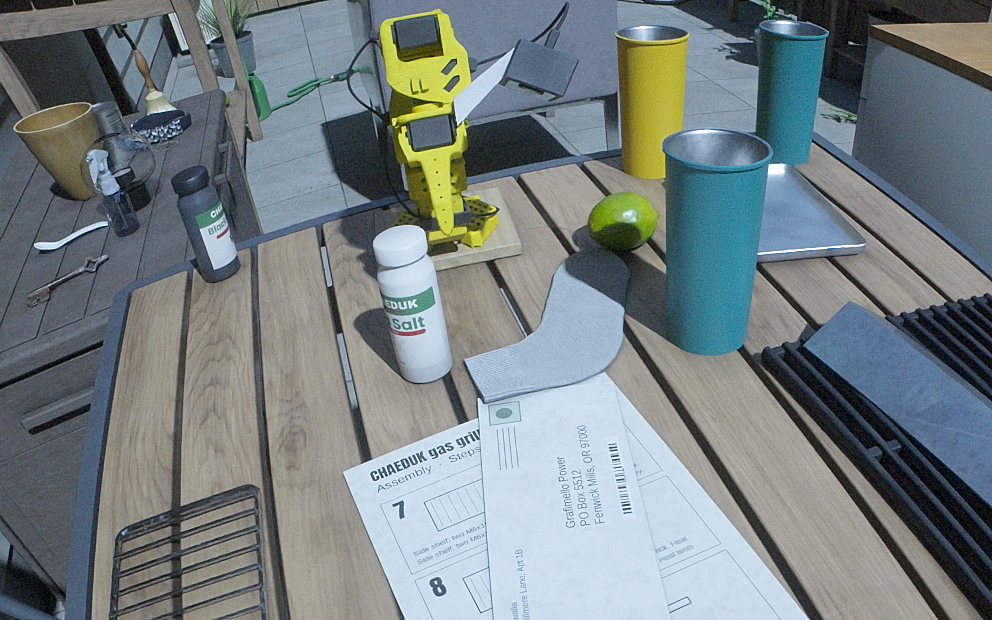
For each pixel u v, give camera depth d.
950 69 1.042
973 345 0.633
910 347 0.573
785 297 0.697
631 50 0.698
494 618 0.481
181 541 0.526
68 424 1.075
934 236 0.767
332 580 0.504
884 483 0.538
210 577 0.506
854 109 2.777
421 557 0.511
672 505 0.535
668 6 3.808
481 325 0.659
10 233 1.185
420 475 0.553
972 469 0.531
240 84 2.510
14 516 1.143
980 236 1.190
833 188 0.823
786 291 0.693
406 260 0.522
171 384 0.633
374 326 0.664
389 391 0.611
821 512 0.535
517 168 0.848
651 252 0.727
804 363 0.607
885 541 0.533
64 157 1.145
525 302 0.678
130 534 0.519
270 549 0.523
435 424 0.587
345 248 0.752
